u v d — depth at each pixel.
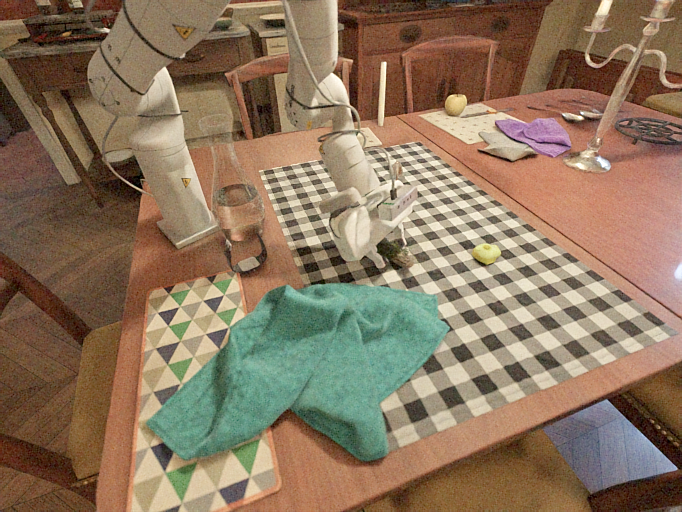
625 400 0.805
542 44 3.092
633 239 0.684
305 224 0.756
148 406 0.455
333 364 0.474
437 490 0.616
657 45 2.528
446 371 0.482
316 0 0.410
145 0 0.401
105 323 1.520
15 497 1.031
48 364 1.372
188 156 0.653
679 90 2.330
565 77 3.029
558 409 0.438
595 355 0.493
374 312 0.531
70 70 1.754
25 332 1.496
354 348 0.489
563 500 0.607
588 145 0.890
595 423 1.137
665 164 0.908
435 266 0.640
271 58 1.183
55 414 1.218
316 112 0.545
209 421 0.433
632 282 0.598
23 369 1.359
